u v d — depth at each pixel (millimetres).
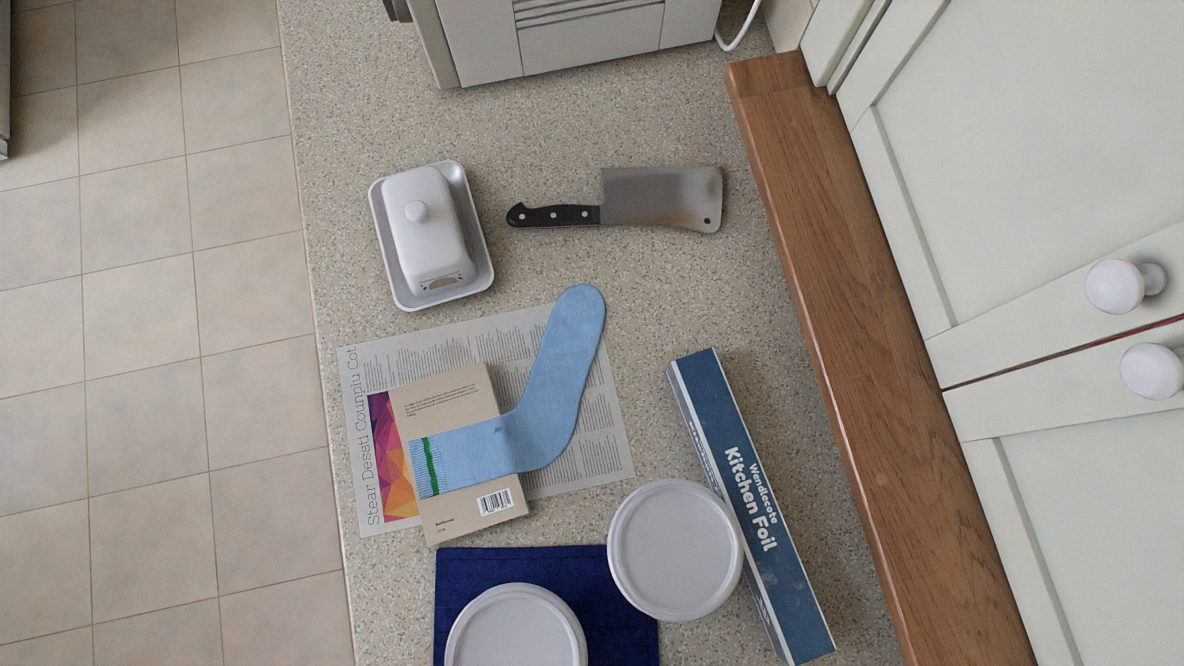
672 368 662
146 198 1760
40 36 1890
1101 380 431
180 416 1614
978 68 492
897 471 605
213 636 1489
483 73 761
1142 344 366
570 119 781
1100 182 409
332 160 771
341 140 777
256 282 1698
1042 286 465
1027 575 550
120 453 1593
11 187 1772
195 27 1892
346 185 763
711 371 656
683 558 591
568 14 699
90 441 1601
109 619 1500
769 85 710
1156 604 434
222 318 1675
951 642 569
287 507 1558
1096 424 453
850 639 638
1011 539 561
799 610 600
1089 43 396
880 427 615
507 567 653
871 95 630
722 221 747
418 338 716
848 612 644
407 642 641
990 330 530
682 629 642
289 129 1807
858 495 613
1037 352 483
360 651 639
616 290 728
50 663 1478
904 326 639
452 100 789
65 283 1702
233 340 1660
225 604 1506
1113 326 413
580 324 716
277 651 1480
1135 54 369
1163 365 353
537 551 657
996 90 479
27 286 1701
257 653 1480
